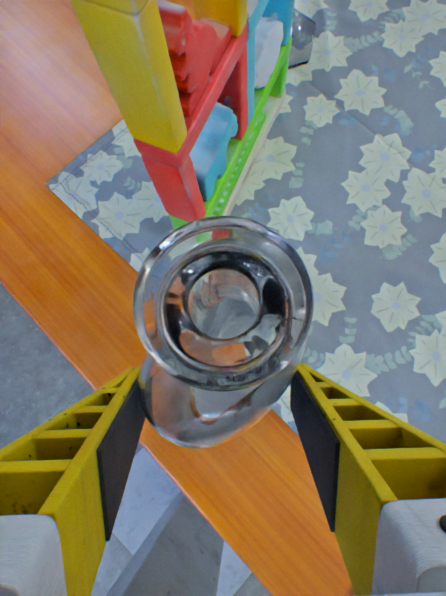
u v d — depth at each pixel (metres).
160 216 0.275
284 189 0.277
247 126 0.226
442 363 0.245
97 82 0.303
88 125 0.295
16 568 0.053
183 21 0.123
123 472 0.102
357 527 0.075
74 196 0.280
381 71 0.297
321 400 0.104
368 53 0.301
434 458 0.077
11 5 0.324
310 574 0.221
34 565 0.055
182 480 0.235
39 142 0.292
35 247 0.273
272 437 0.239
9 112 0.299
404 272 0.260
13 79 0.306
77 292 0.264
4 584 0.051
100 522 0.085
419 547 0.056
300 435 0.122
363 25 0.308
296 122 0.289
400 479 0.078
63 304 0.262
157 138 0.146
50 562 0.060
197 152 0.201
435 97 0.290
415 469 0.078
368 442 0.091
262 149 0.284
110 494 0.090
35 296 0.264
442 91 0.292
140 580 0.380
